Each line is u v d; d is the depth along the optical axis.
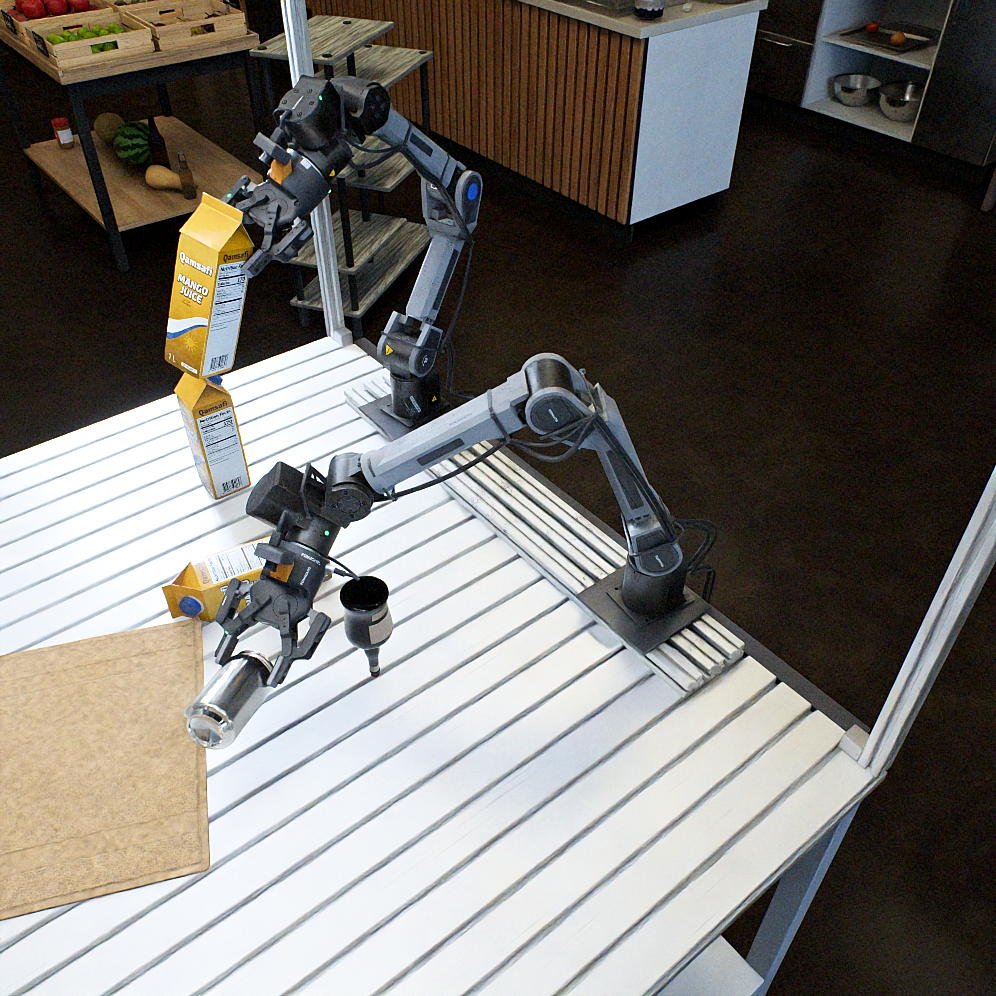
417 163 1.368
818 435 3.042
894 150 4.901
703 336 3.511
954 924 1.831
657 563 1.204
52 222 4.248
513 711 1.213
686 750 1.175
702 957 1.557
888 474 2.891
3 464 1.598
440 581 1.390
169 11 3.899
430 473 1.566
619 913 1.012
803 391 3.235
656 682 1.249
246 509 1.138
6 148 4.936
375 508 1.521
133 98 5.554
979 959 1.780
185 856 1.055
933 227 4.240
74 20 3.570
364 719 1.202
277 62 6.011
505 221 4.272
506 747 1.171
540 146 4.230
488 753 1.164
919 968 1.767
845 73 5.238
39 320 3.583
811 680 2.284
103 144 4.445
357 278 3.614
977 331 3.545
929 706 2.227
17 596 1.364
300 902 1.020
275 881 1.046
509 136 4.384
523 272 3.895
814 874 1.290
